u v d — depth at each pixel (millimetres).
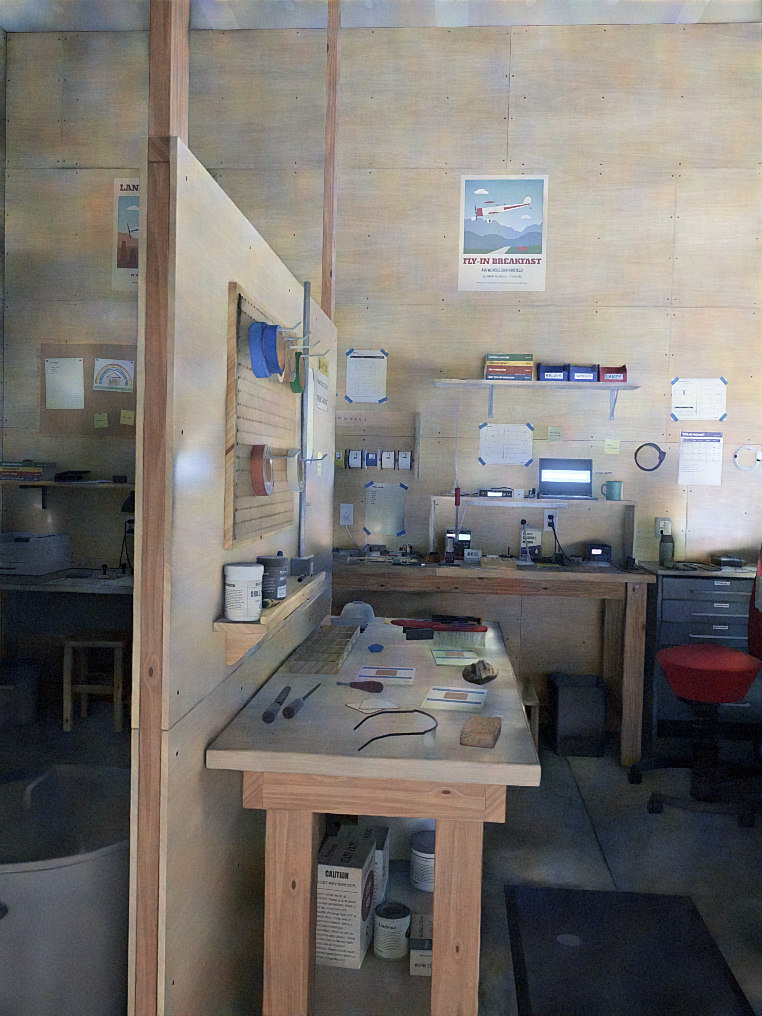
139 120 4895
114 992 1584
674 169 4681
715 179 4668
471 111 4752
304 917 1702
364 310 4837
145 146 1374
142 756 1411
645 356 4729
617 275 4725
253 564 1704
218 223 1609
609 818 3526
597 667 4812
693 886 2958
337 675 2203
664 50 4663
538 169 4736
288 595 2017
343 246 4833
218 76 4852
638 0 4437
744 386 4699
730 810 3440
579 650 4816
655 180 4691
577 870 3056
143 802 1414
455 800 1632
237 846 1895
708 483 4724
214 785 1693
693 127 4666
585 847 3246
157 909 1419
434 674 2241
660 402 4732
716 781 3689
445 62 4753
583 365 4756
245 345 1746
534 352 4774
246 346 1754
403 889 2457
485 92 4743
